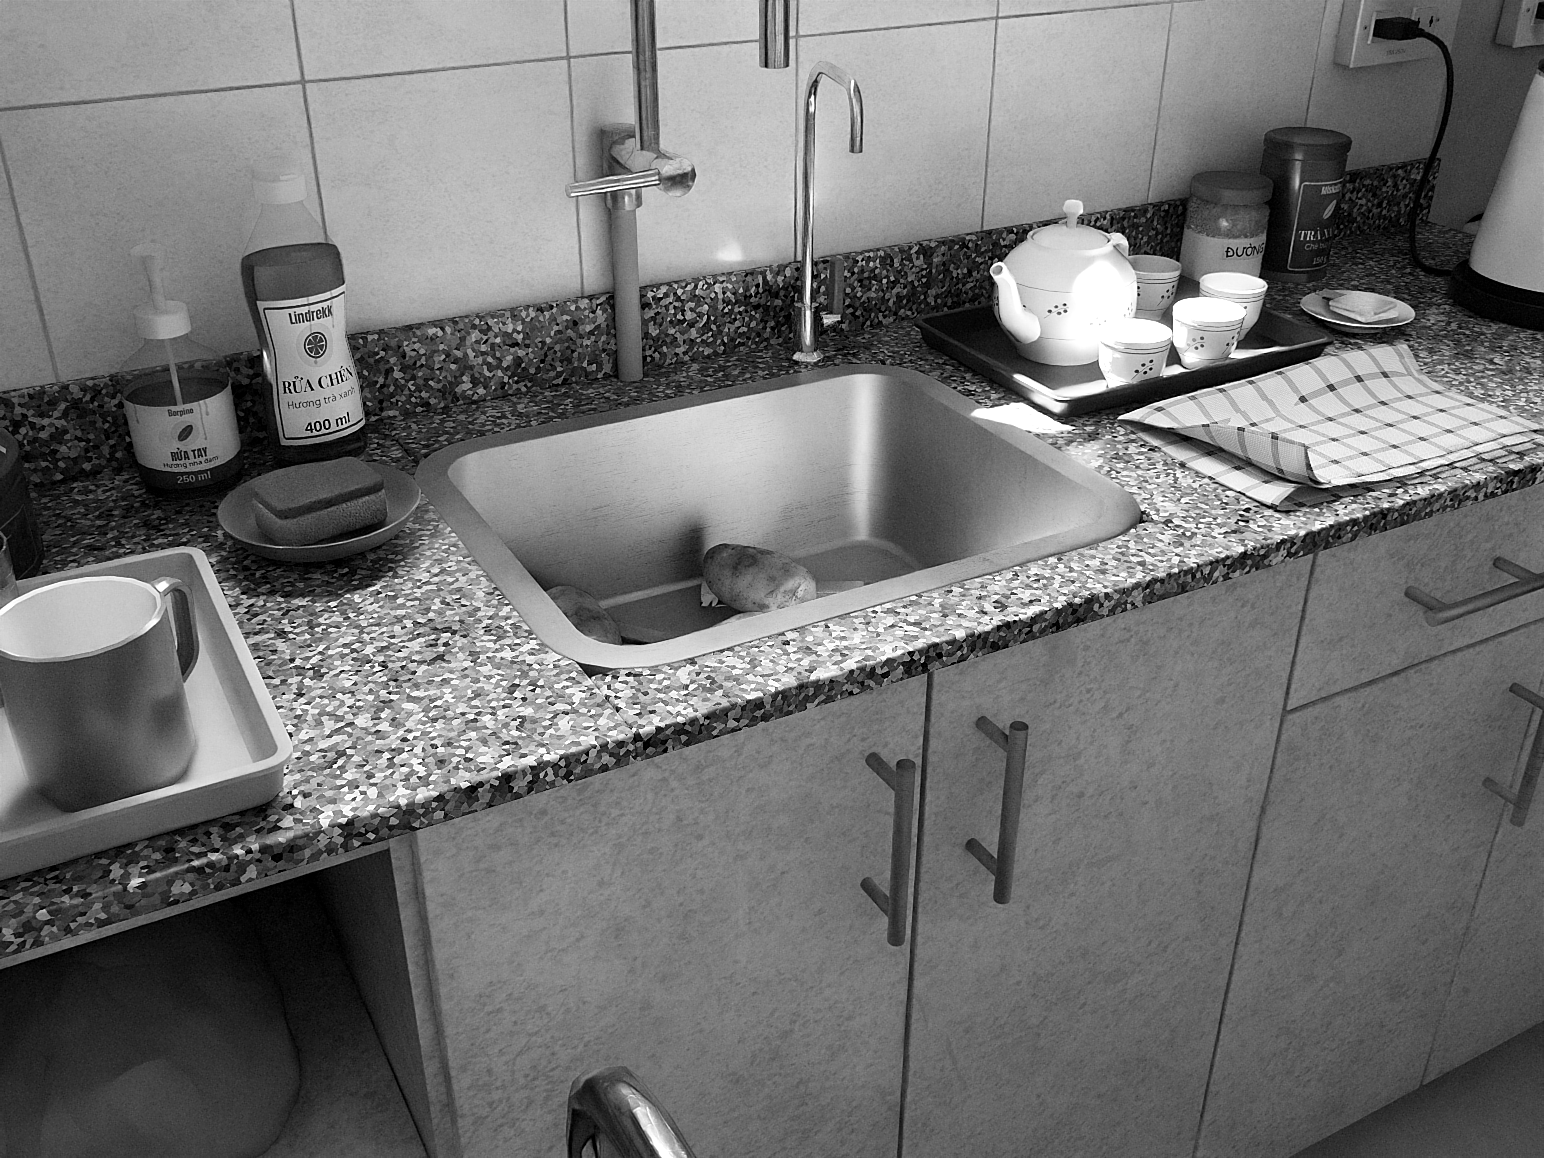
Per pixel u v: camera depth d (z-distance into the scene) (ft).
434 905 2.696
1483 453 3.673
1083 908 3.673
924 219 4.464
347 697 2.742
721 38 3.910
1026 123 4.492
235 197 3.500
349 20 3.453
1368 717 3.922
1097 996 3.873
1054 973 3.734
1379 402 3.913
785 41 3.003
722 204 4.119
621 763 2.656
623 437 3.876
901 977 3.443
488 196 3.791
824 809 3.078
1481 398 4.004
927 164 4.385
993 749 3.253
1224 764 3.698
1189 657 3.446
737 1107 3.359
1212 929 4.002
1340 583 3.606
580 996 2.972
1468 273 4.674
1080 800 3.480
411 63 3.561
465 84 3.643
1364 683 3.874
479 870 2.711
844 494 4.313
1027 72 4.415
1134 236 4.835
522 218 3.860
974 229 4.569
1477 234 4.649
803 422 4.133
